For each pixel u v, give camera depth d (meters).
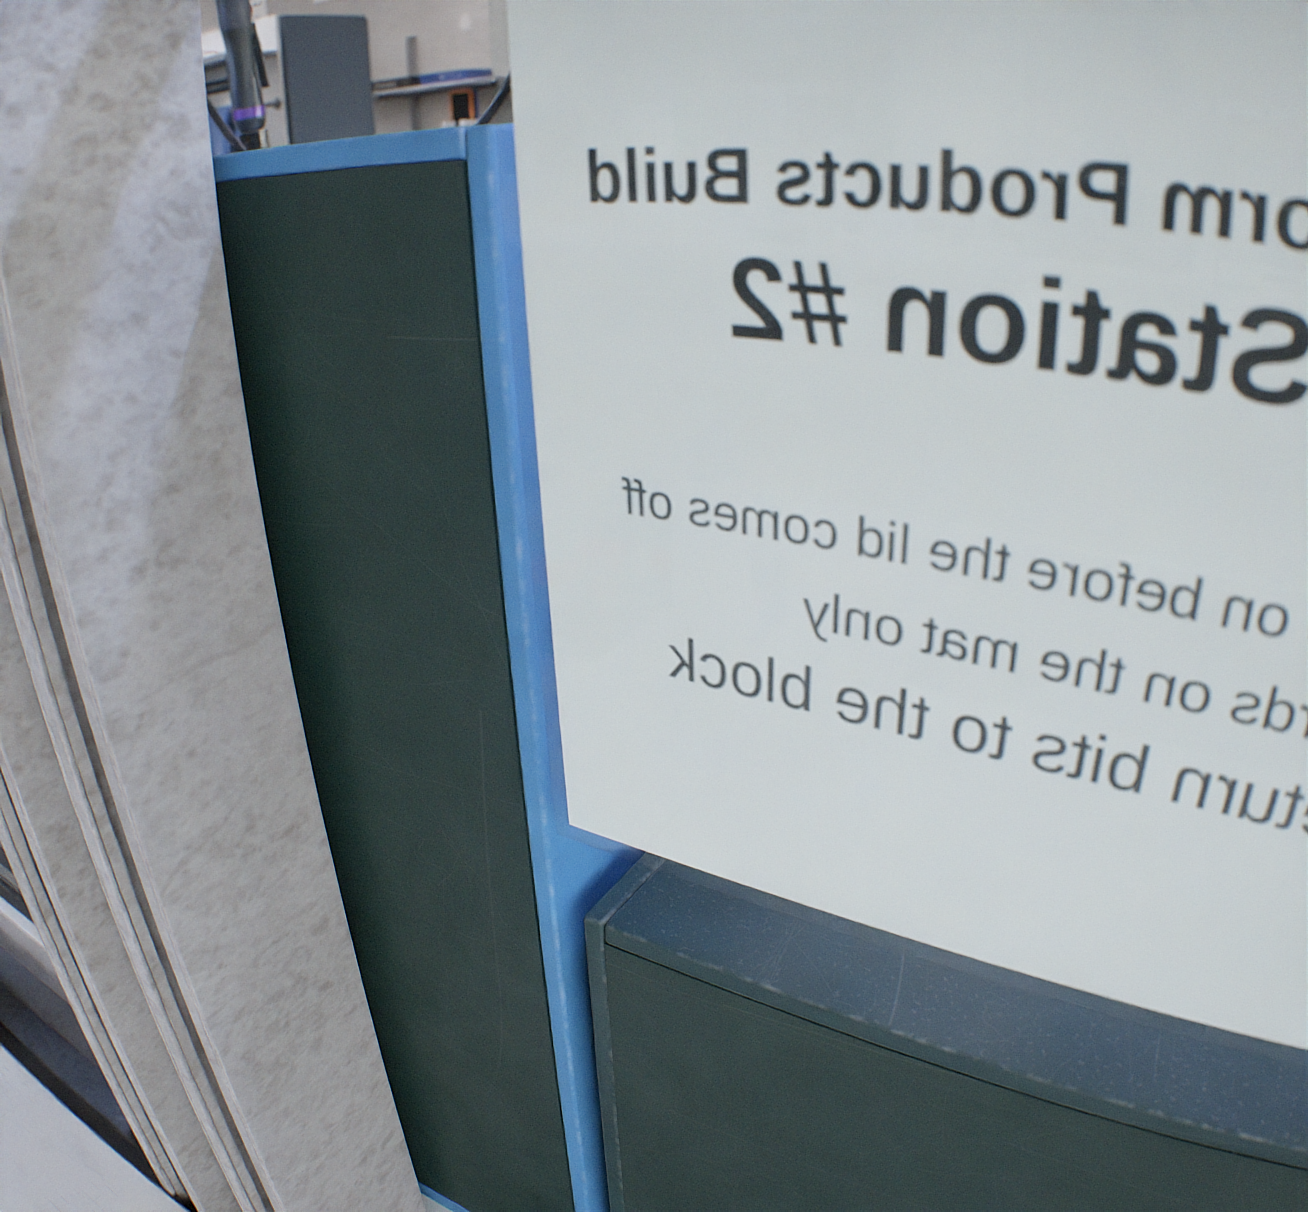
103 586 0.268
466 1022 0.384
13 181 0.219
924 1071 0.272
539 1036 0.361
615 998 0.329
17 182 0.220
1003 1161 0.270
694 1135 0.338
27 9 0.207
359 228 0.263
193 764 0.306
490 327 0.253
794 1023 0.291
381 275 0.265
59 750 0.303
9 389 0.239
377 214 0.258
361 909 0.391
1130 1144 0.244
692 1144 0.341
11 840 0.374
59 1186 0.464
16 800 0.346
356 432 0.292
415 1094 0.433
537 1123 0.388
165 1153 0.472
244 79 0.937
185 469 0.284
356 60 4.127
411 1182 0.445
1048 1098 0.253
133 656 0.281
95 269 0.245
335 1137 0.394
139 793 0.290
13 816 0.373
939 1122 0.277
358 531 0.307
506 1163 0.416
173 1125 0.427
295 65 3.871
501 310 0.250
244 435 0.300
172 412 0.276
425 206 0.249
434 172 0.244
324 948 0.371
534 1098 0.381
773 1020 0.295
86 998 0.414
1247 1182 0.228
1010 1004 0.277
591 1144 0.387
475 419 0.267
